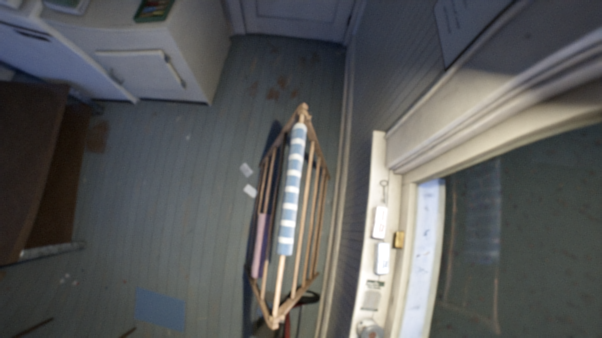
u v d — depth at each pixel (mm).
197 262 1610
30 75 1880
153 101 1864
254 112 1872
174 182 1727
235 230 1676
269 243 950
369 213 823
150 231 1636
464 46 430
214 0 1401
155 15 990
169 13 997
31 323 1439
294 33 1987
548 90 277
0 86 1372
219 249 1641
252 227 1549
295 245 1673
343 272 1268
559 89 272
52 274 1507
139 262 1576
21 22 990
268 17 1826
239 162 1782
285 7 1711
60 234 1426
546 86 271
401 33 838
